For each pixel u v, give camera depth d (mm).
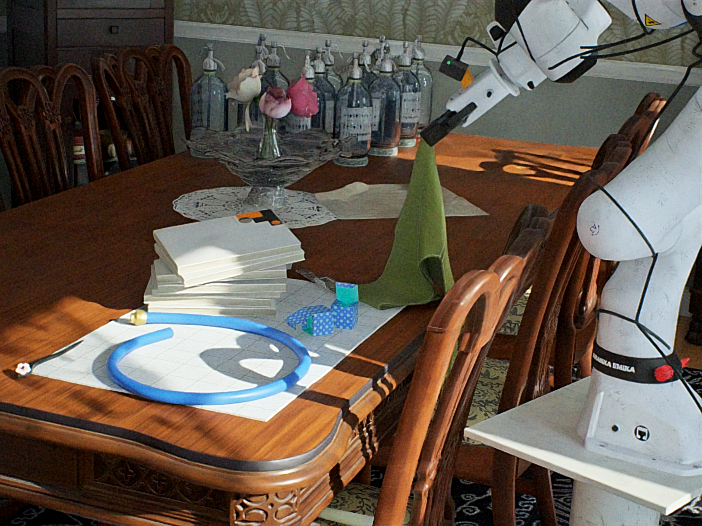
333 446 1701
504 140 3845
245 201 2928
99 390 1797
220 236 2136
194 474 1610
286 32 5135
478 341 1780
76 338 1997
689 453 1795
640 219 1715
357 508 2163
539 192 3175
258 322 2102
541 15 1949
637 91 4709
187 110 3918
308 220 2779
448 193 3102
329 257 2513
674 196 1712
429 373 1683
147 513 1716
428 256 2184
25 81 3251
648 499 1701
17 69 3211
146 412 1730
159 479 1703
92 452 1692
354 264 2474
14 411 1736
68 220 2686
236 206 2877
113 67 3627
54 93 3315
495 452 2537
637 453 1820
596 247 1742
